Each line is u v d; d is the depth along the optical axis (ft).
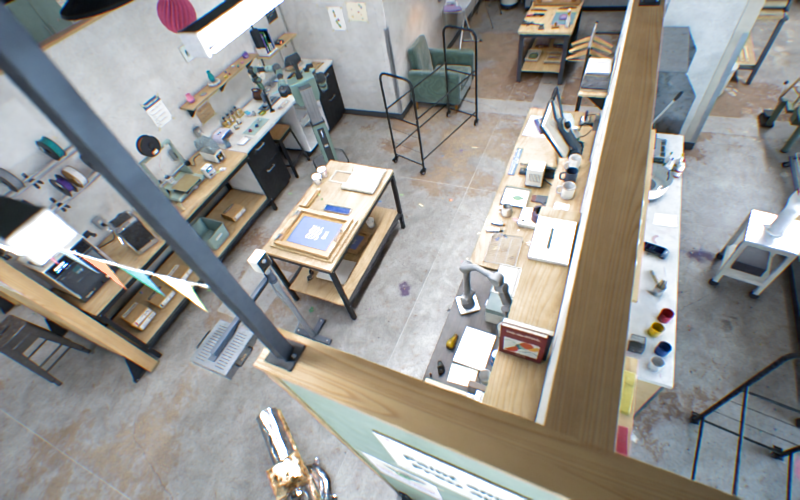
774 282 11.397
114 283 11.711
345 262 13.403
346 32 17.229
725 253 11.477
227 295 2.709
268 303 14.015
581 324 3.311
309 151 18.946
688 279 11.899
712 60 12.714
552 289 6.462
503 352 5.950
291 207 16.990
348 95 19.864
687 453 9.239
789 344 10.315
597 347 3.170
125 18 12.212
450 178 16.424
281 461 9.233
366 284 13.803
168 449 11.380
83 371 13.557
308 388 3.372
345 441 5.643
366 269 13.122
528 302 6.391
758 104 16.043
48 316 12.942
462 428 2.968
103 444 11.807
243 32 16.219
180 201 13.509
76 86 11.462
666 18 12.369
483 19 25.000
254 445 11.038
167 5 7.290
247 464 10.755
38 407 12.977
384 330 12.572
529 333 5.216
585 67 12.528
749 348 10.419
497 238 10.610
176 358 13.244
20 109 10.458
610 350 3.138
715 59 12.662
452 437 2.942
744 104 16.181
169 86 13.936
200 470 10.867
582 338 3.236
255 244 15.965
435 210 15.439
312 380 3.408
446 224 14.894
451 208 15.360
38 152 11.007
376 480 9.987
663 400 10.006
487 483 3.471
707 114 13.960
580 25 22.453
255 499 10.188
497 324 9.157
